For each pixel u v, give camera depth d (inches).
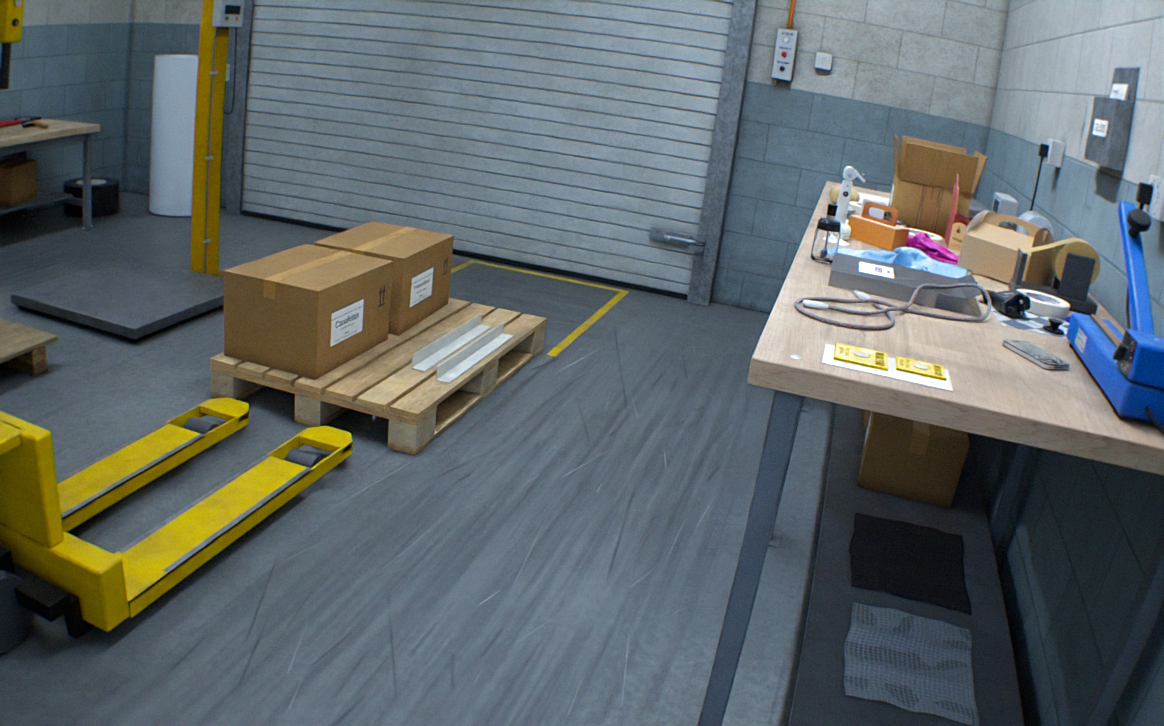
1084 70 96.96
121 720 62.36
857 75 177.20
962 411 47.33
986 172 167.71
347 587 84.92
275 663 72.76
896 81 175.13
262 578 84.02
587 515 104.41
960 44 169.01
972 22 166.97
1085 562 68.00
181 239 197.62
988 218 83.73
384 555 91.12
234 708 66.63
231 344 119.74
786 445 51.93
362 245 137.48
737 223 193.23
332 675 72.61
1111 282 76.72
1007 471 93.41
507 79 196.44
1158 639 48.74
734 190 191.48
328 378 117.96
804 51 179.07
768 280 194.57
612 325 174.42
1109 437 45.07
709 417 136.80
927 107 174.64
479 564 91.98
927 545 89.72
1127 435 45.43
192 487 97.83
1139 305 50.55
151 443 98.93
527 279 198.45
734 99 182.38
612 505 107.39
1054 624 71.72
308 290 113.56
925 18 169.73
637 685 76.73
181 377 125.87
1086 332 57.62
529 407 132.15
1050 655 70.28
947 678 69.02
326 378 117.87
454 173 206.23
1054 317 69.87
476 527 98.82
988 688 67.86
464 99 200.63
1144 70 72.48
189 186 216.56
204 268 168.14
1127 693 51.01
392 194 212.33
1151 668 48.39
